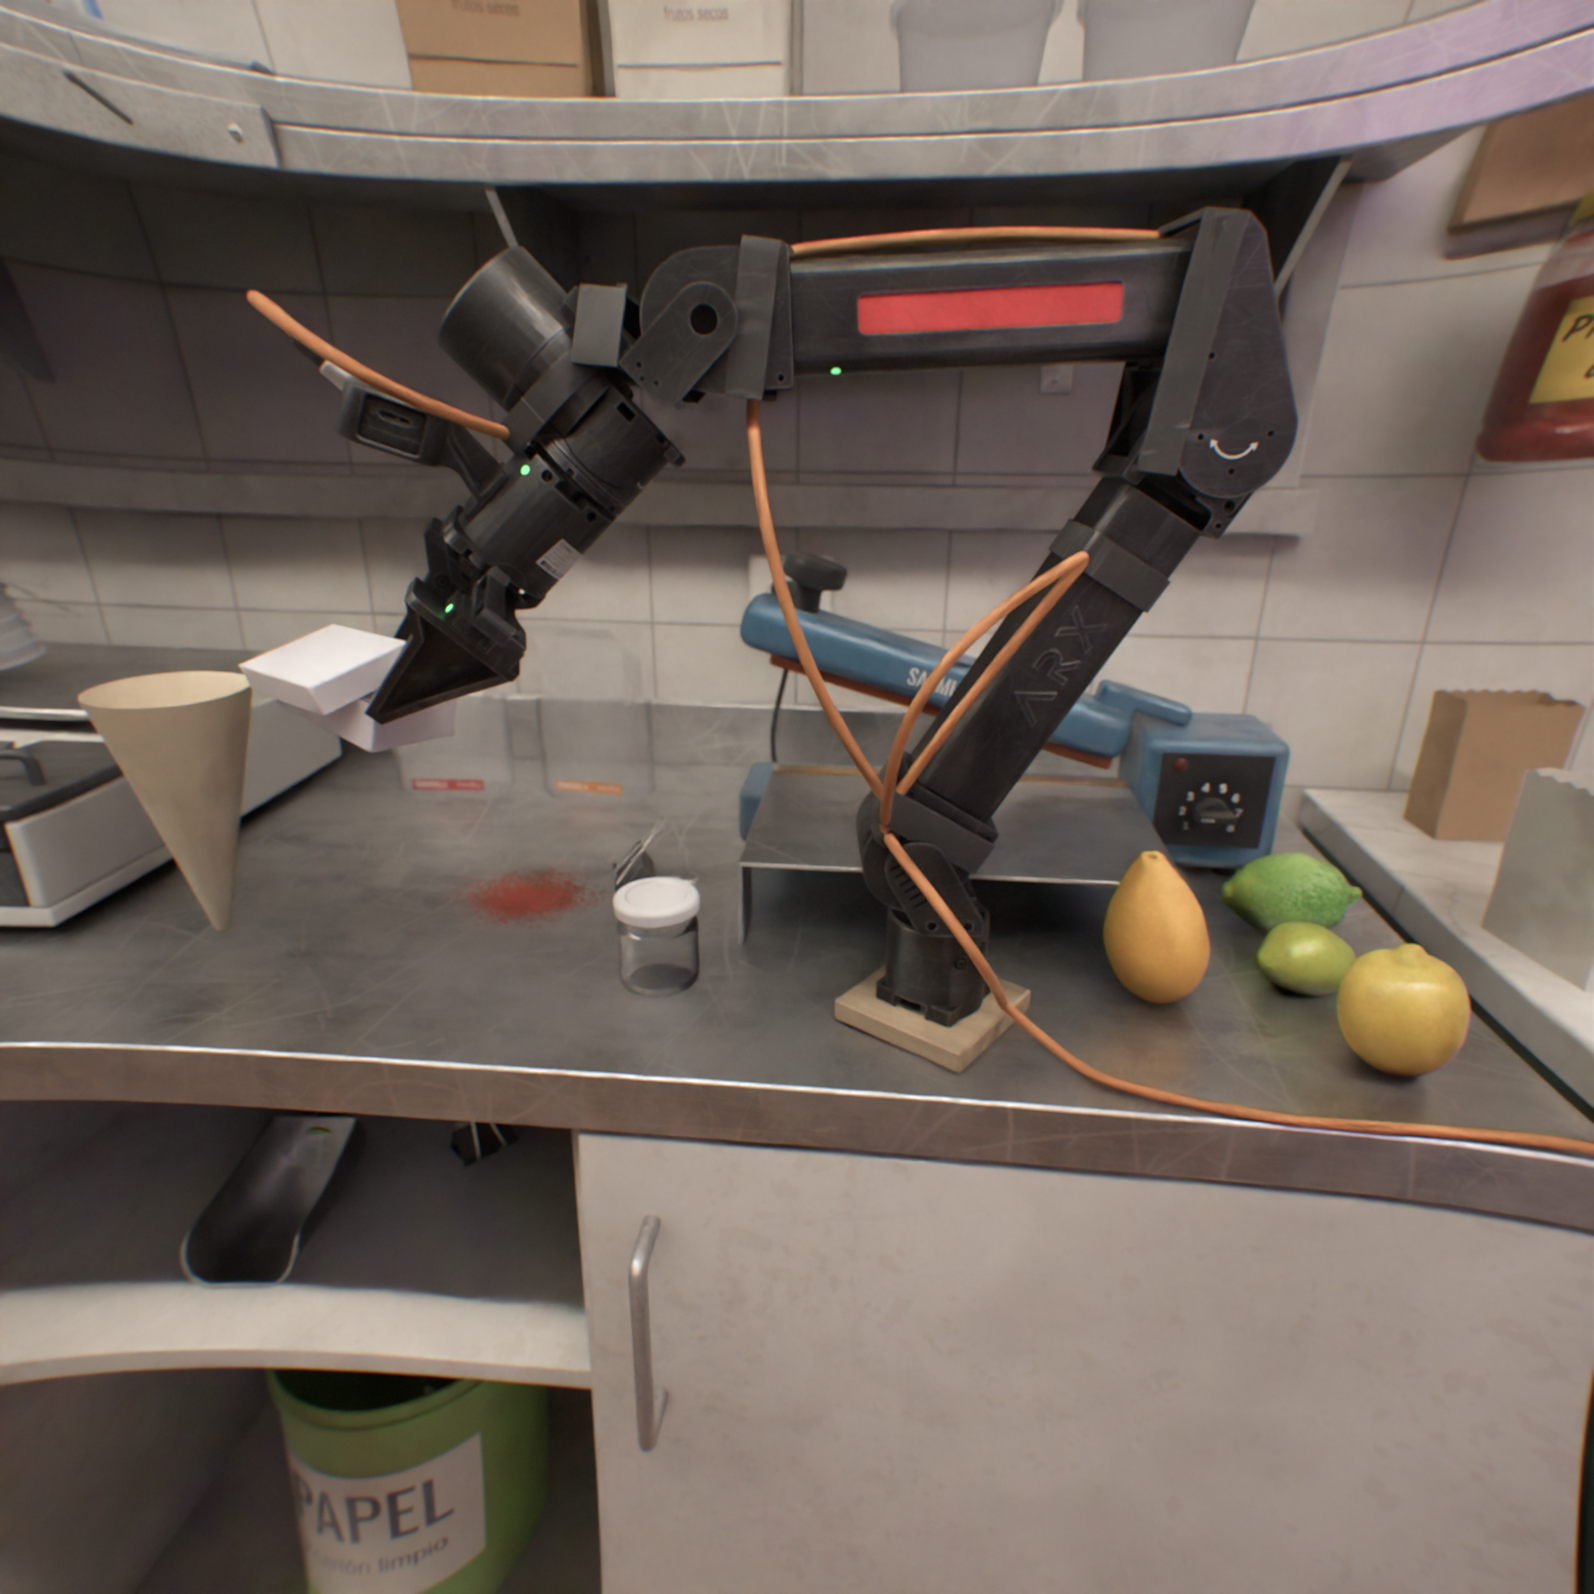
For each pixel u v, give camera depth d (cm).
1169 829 81.3
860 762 52.8
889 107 65.3
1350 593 96.5
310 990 66.0
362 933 73.1
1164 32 83.5
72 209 96.8
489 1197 87.5
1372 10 82.6
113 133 70.5
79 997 65.4
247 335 98.6
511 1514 105.6
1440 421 90.8
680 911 63.2
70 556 108.4
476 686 50.0
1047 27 83.9
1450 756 89.6
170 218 95.9
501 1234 83.6
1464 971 73.8
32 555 108.8
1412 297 87.9
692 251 45.9
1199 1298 59.3
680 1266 62.6
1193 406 46.9
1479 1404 59.3
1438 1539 62.7
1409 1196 55.0
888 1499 67.7
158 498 102.9
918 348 47.6
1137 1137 55.5
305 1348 74.1
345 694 51.5
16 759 71.8
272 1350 74.2
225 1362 74.9
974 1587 69.4
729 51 72.2
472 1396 95.6
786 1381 65.1
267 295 97.1
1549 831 69.9
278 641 109.4
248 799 91.9
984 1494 66.6
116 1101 97.9
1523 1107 56.5
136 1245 83.4
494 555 50.4
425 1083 59.2
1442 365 89.4
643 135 67.3
